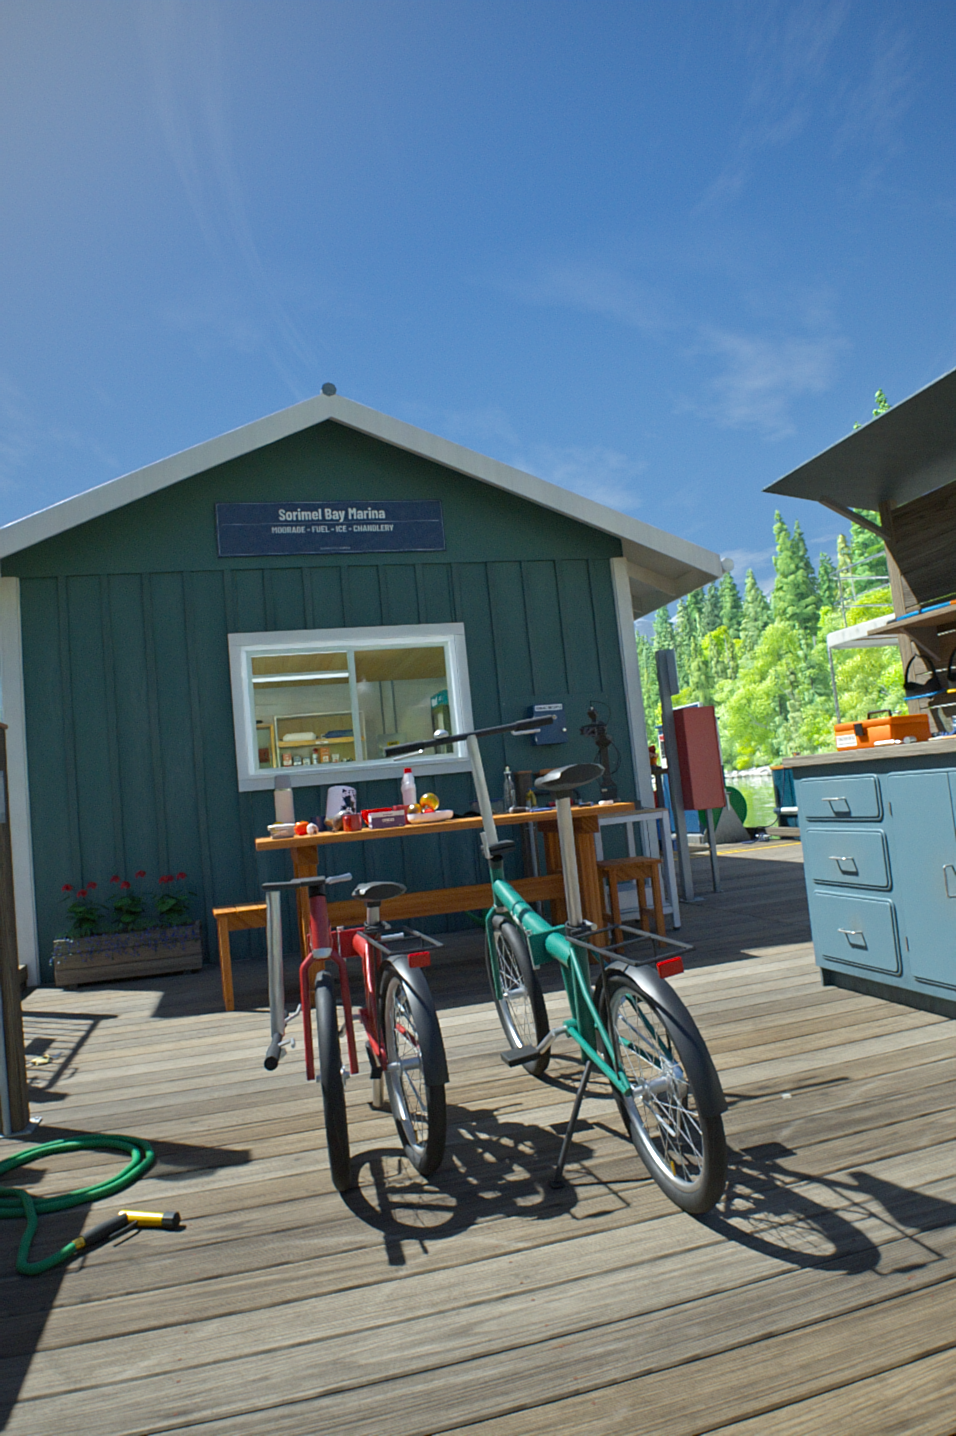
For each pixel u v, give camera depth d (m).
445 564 6.047
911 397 2.851
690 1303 1.430
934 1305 1.339
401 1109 2.235
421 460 6.069
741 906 5.609
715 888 6.393
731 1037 2.885
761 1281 1.481
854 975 3.199
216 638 5.612
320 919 2.163
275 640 5.670
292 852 4.434
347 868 5.653
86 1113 2.707
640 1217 1.746
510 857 5.927
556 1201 1.854
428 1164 1.957
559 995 3.728
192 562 5.609
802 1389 1.188
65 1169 2.256
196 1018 3.917
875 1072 2.408
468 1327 1.426
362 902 4.338
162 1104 2.742
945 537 3.417
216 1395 1.296
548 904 5.956
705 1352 1.298
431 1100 1.896
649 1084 1.781
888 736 3.112
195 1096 2.798
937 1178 1.757
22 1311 1.572
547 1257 1.629
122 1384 1.336
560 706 5.982
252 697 5.629
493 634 6.058
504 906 2.724
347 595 5.834
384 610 5.885
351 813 4.479
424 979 2.039
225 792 5.519
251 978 4.774
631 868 4.563
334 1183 1.913
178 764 5.468
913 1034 2.697
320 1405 1.257
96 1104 2.791
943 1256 1.472
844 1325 1.321
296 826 4.199
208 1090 2.851
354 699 5.790
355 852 5.677
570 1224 1.748
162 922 5.340
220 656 5.605
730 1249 1.585
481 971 4.395
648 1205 1.793
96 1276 1.687
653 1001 1.686
